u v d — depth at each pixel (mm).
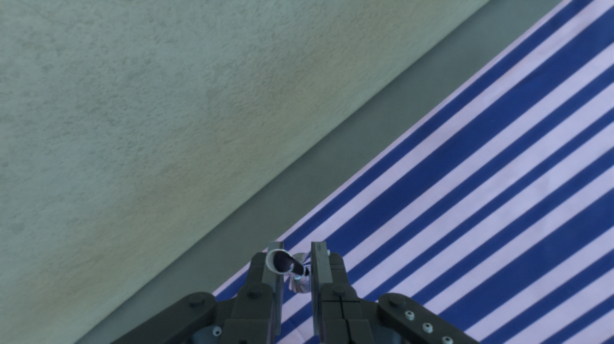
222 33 409
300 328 406
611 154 343
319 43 595
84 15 281
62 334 1163
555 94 357
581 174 348
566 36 357
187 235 1137
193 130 563
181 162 636
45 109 335
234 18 401
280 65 570
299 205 1245
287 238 415
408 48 980
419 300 378
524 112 363
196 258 1329
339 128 1225
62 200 486
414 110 1168
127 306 1389
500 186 365
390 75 1107
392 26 753
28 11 251
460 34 1146
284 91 669
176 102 466
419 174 384
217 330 109
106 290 1054
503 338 357
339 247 401
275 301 127
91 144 424
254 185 1160
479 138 372
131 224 732
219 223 1314
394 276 385
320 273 132
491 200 366
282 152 1038
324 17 532
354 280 395
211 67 451
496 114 369
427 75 1164
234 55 462
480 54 1129
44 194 447
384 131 1188
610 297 337
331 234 403
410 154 387
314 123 999
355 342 89
